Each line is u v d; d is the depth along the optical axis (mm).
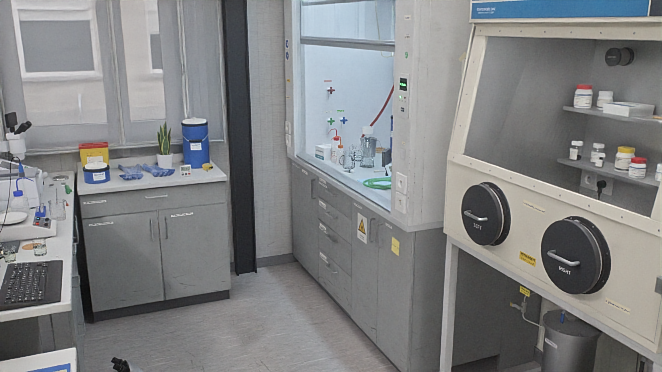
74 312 2748
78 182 3604
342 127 4320
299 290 4211
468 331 3080
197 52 3939
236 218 4333
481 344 3138
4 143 3509
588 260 1760
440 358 2762
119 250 3643
